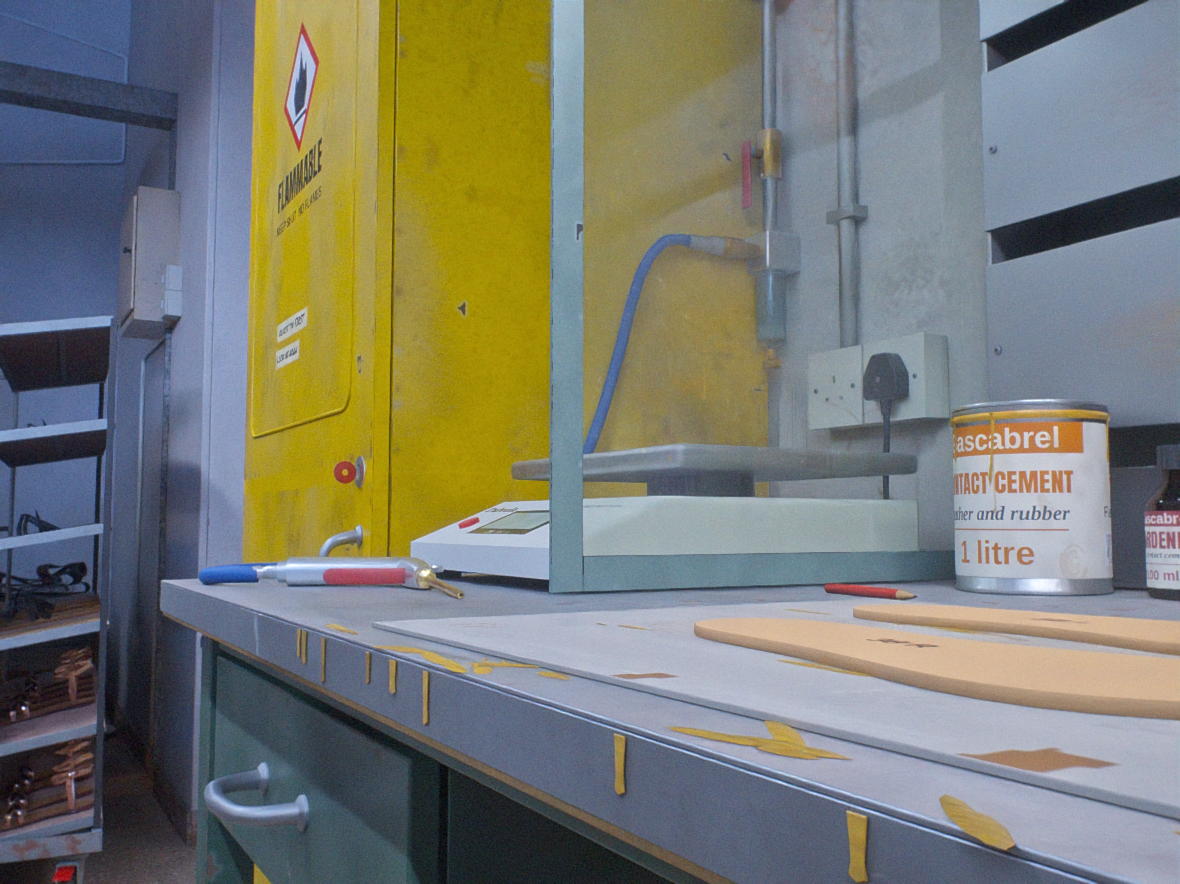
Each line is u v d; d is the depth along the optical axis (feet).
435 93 3.743
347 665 1.530
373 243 3.625
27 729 8.808
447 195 3.741
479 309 3.774
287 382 4.577
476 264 3.779
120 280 13.287
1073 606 2.139
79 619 9.101
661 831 0.826
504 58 3.884
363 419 3.649
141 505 15.224
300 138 4.532
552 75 2.507
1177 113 2.599
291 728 2.212
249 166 11.222
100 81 12.707
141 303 12.316
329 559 2.785
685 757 0.802
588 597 2.380
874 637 1.327
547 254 3.921
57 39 18.295
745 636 1.347
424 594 2.473
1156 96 2.647
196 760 10.609
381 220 3.624
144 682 14.305
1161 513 2.326
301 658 1.744
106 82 12.739
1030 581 2.457
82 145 18.384
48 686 10.849
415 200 3.682
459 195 3.764
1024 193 2.975
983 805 0.623
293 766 2.187
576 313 2.495
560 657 1.244
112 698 17.297
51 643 13.124
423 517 3.625
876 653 1.163
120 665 16.659
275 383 4.763
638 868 1.784
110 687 17.729
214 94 11.093
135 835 10.854
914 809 0.614
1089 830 0.573
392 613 1.949
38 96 12.399
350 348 3.790
